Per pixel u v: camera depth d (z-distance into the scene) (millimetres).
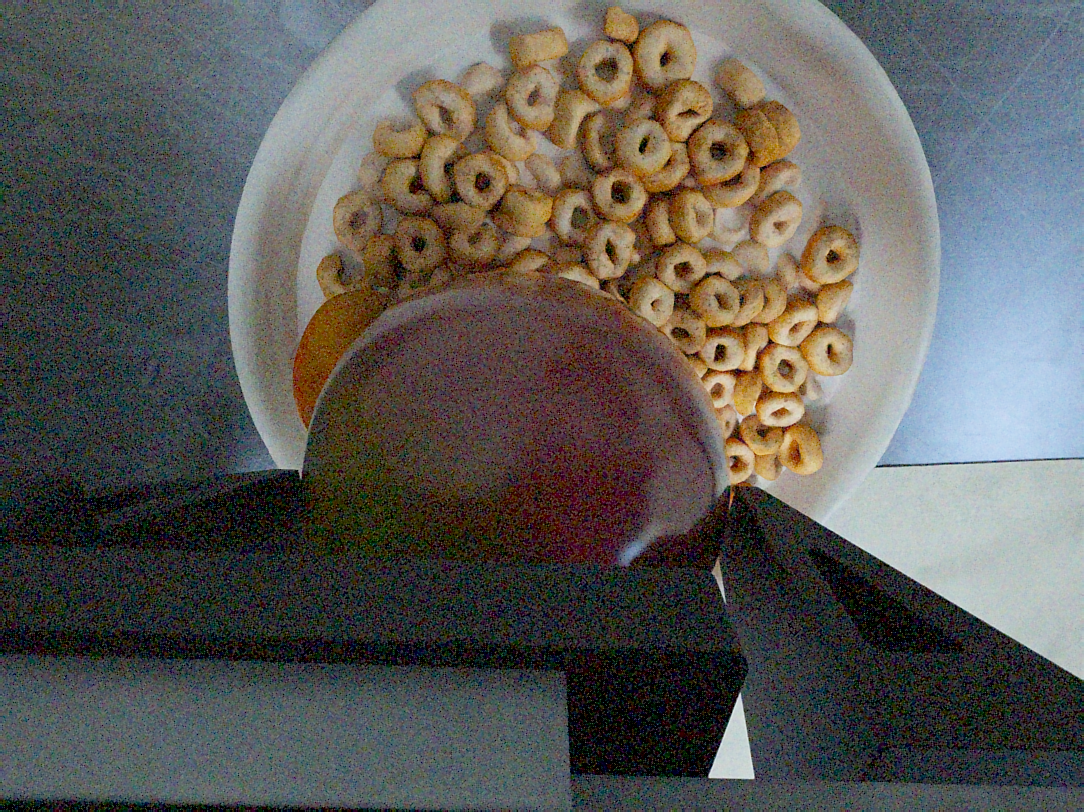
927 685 59
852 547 80
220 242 167
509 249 126
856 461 139
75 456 196
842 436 144
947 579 235
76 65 147
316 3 143
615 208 118
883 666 61
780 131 115
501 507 63
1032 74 157
